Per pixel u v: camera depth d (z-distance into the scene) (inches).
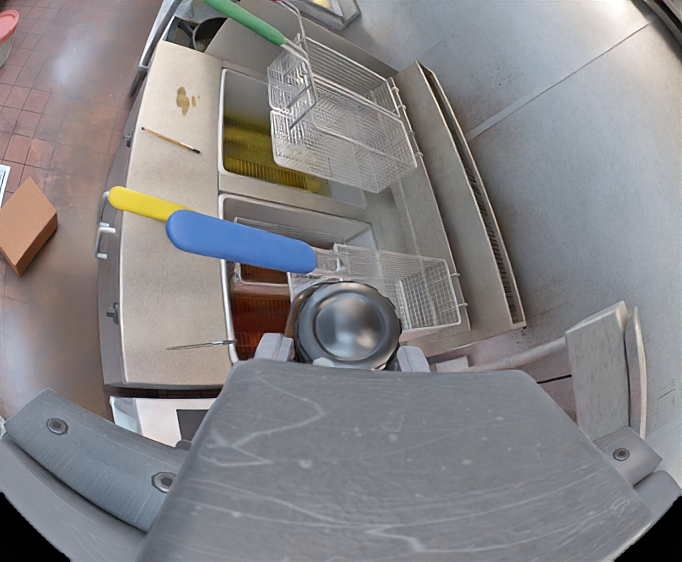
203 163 28.59
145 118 26.14
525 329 31.18
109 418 37.72
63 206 46.73
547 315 29.73
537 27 33.50
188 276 23.69
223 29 31.91
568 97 30.62
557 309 29.06
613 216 26.04
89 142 54.39
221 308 24.36
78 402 35.20
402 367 4.13
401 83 41.70
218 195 29.25
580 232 28.60
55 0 53.14
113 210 32.06
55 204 45.66
